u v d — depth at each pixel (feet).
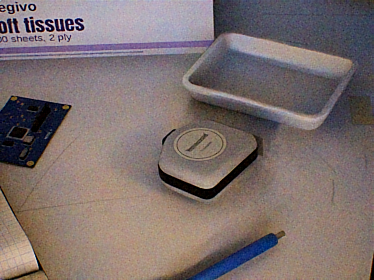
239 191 2.581
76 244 2.455
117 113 2.871
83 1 2.981
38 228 2.506
